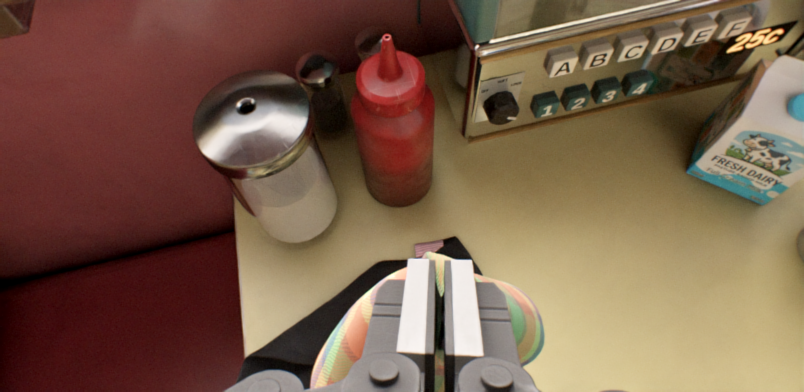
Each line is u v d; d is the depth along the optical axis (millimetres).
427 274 110
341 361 168
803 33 360
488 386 74
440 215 401
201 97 497
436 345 114
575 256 376
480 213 400
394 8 455
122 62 436
